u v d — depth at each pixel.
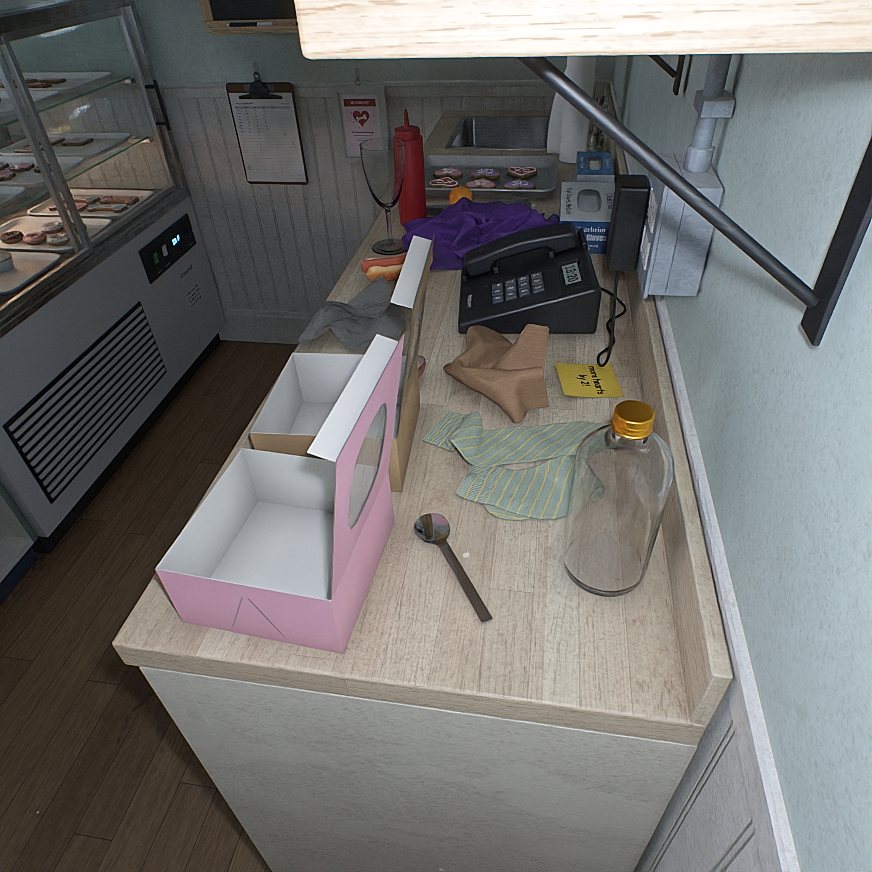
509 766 0.568
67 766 1.340
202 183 2.259
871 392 0.295
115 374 1.947
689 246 0.604
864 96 0.324
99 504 1.947
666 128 0.891
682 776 0.526
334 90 1.963
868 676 0.280
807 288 0.324
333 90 1.963
